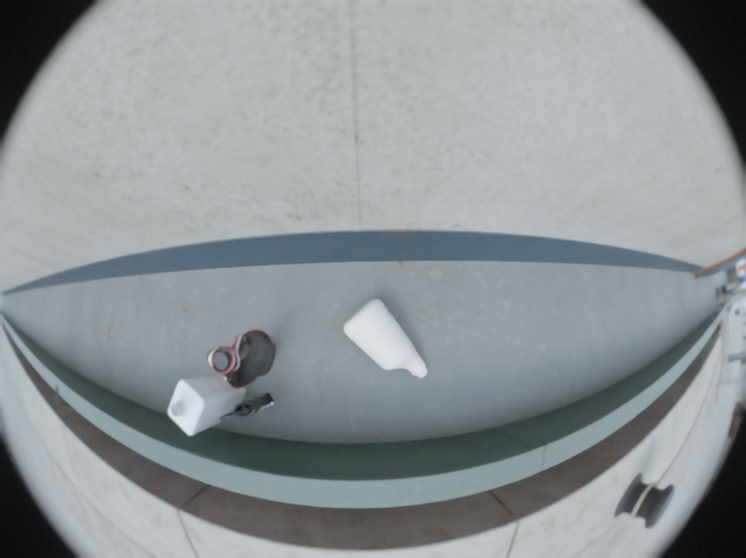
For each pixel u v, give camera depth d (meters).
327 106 0.178
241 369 0.383
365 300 0.558
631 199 0.238
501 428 0.464
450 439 0.459
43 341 0.466
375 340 0.450
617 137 0.141
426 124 0.200
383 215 0.379
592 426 0.284
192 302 0.552
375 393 0.509
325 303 0.555
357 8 0.086
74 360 0.475
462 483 0.275
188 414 0.316
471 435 0.461
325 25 0.099
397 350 0.456
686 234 0.257
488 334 0.540
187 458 0.273
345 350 0.531
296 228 0.409
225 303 0.552
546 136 0.185
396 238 0.455
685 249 0.343
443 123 0.197
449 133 0.209
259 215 0.355
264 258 0.527
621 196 0.241
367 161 0.257
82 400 0.268
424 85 0.155
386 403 0.503
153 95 0.109
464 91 0.156
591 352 0.522
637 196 0.224
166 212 0.298
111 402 0.385
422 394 0.508
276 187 0.292
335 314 0.550
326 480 0.279
